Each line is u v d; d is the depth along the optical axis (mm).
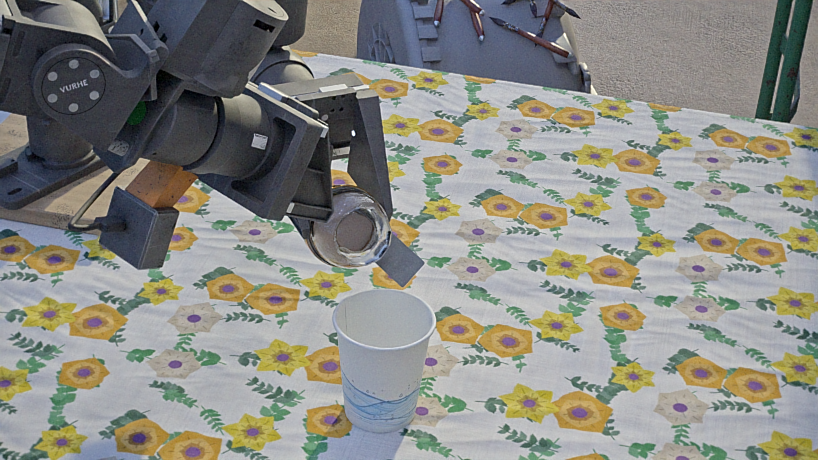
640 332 1308
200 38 898
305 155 996
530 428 1193
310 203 1073
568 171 1535
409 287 1349
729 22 3919
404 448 1166
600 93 3546
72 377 1219
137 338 1267
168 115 918
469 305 1330
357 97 1200
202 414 1189
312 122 991
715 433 1199
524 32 2691
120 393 1205
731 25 3904
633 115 1643
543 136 1594
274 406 1201
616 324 1316
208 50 904
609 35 3817
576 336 1299
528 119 1624
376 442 1170
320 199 1080
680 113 1652
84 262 1357
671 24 3890
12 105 873
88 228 947
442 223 1441
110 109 888
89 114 884
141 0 1266
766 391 1247
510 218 1454
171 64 899
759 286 1376
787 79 2204
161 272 1350
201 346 1262
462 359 1264
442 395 1223
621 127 1619
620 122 1628
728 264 1405
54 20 876
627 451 1176
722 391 1244
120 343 1260
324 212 1091
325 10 3861
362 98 1200
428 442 1173
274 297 1326
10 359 1235
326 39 3720
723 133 1618
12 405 1187
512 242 1419
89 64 868
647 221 1461
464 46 2676
